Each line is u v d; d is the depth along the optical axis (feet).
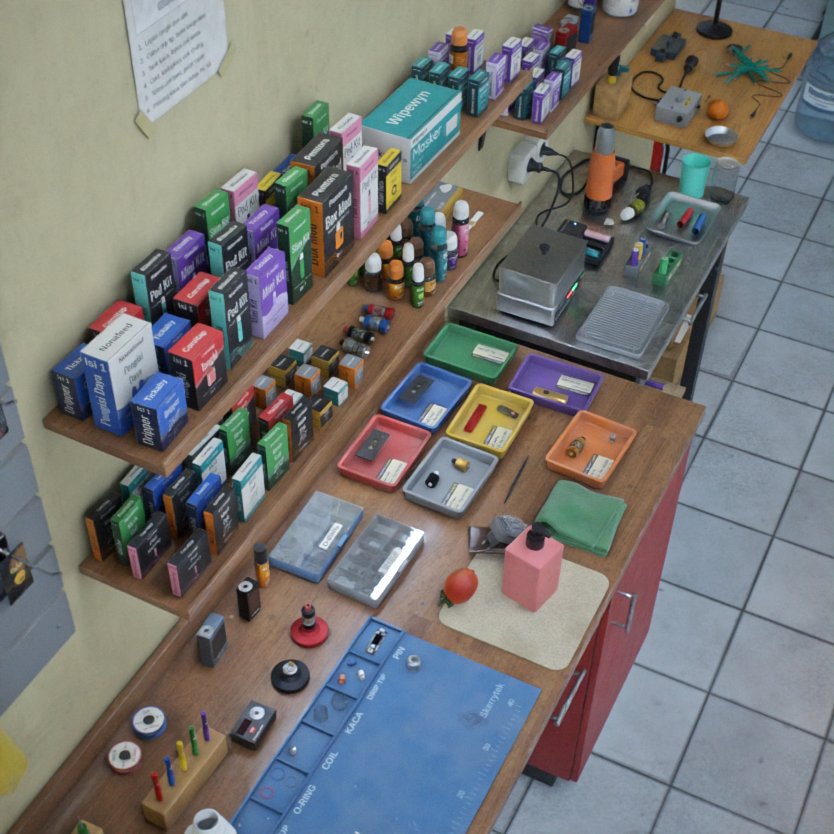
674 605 11.422
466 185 9.527
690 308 13.656
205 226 6.120
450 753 7.077
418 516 8.382
